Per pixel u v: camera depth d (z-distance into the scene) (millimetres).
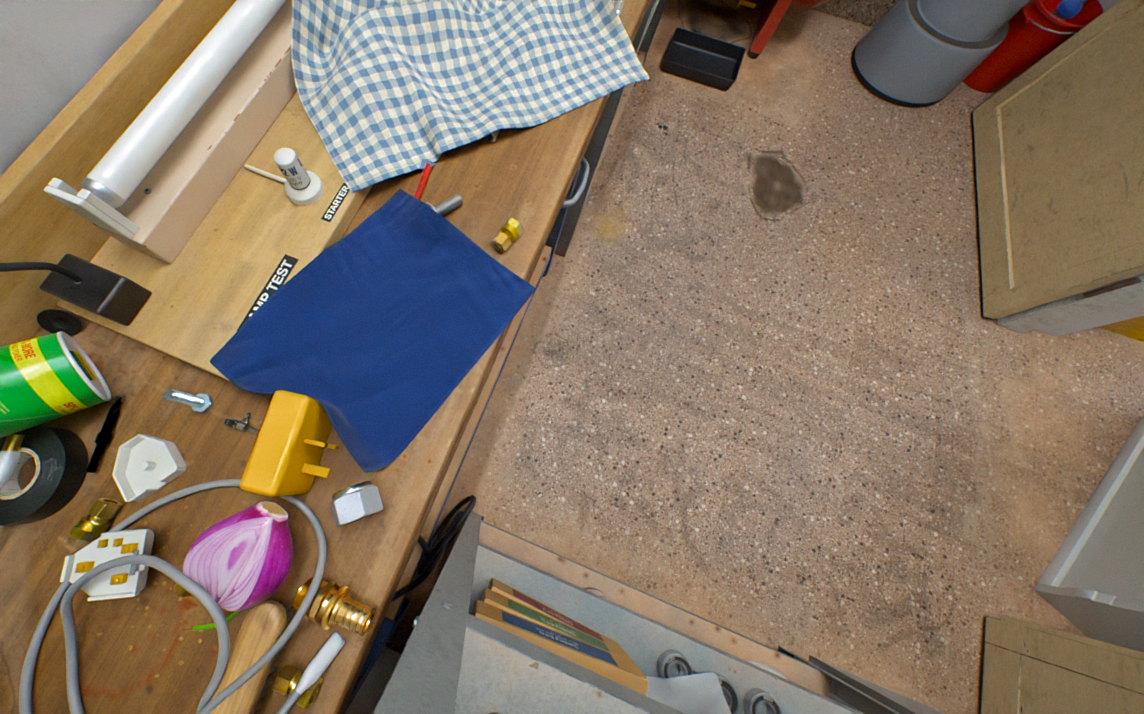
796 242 1335
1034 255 1183
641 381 1192
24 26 307
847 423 1169
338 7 423
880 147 1453
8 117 318
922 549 1078
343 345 361
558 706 273
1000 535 1091
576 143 431
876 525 1092
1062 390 1210
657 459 1130
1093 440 1169
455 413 347
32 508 302
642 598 924
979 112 1464
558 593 617
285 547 279
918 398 1194
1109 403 1201
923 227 1361
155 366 354
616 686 294
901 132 1474
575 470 1117
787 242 1335
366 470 298
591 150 888
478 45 443
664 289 1278
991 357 1235
